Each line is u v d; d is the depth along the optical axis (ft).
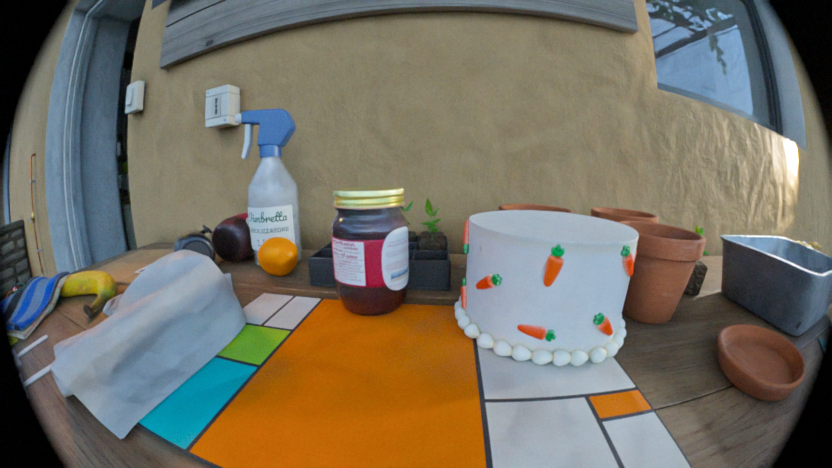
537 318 0.706
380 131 1.698
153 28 1.626
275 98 1.704
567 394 0.586
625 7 1.280
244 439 0.447
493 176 1.698
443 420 0.543
